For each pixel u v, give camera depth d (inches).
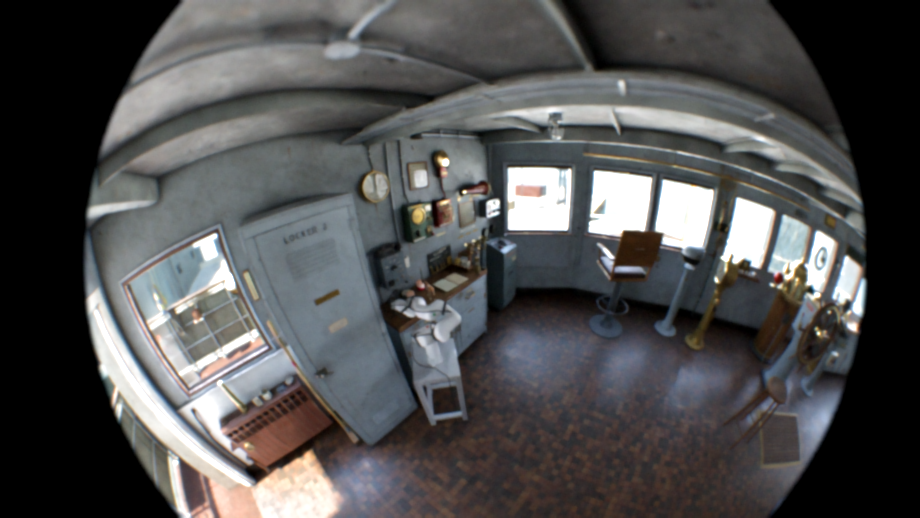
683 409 52.84
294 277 34.67
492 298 126.91
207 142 18.21
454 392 79.34
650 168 87.64
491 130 92.01
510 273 120.66
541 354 94.52
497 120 55.64
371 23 11.26
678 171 80.01
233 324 85.17
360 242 45.51
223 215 31.06
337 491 38.44
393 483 45.27
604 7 8.69
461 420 68.06
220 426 25.58
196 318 59.51
